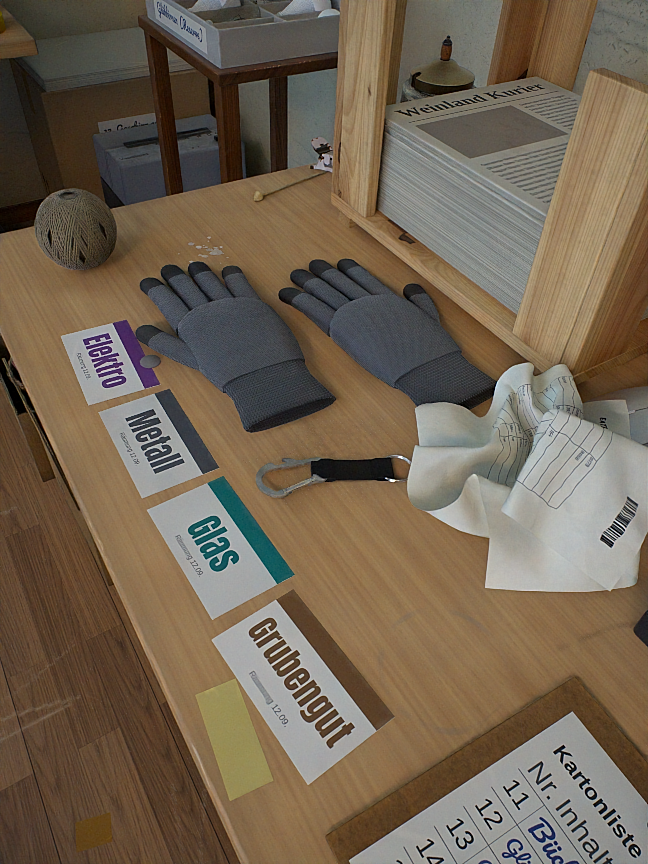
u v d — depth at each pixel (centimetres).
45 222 62.6
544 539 43.5
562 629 41.9
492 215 59.0
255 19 101.5
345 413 54.7
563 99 72.6
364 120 66.3
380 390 56.8
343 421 54.0
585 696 38.6
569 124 67.7
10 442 151.6
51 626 120.8
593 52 93.6
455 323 64.0
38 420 127.9
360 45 62.7
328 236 74.4
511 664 40.1
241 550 44.9
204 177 171.1
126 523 46.1
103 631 120.6
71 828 98.7
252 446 51.7
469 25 110.6
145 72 177.4
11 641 118.5
